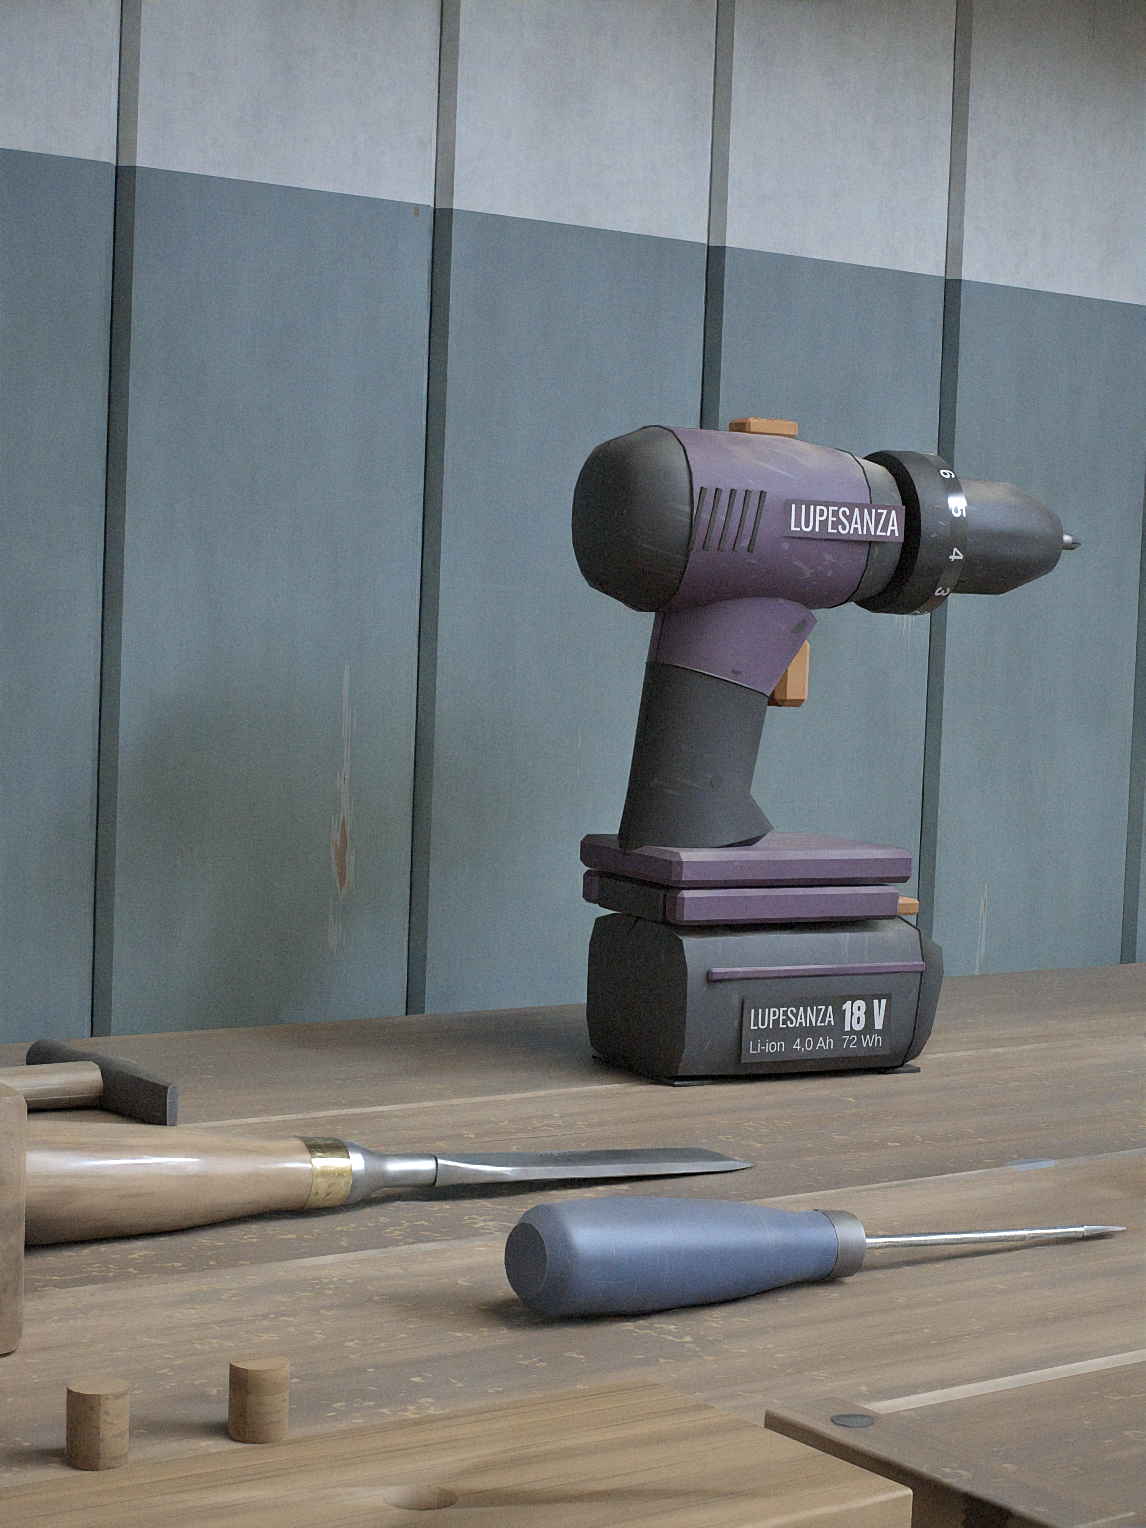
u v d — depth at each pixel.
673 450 0.921
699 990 0.925
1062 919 1.299
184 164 0.997
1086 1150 0.846
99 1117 0.840
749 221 1.156
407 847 1.076
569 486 1.110
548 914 1.119
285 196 1.023
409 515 1.066
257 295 1.019
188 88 0.996
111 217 0.985
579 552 0.946
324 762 1.051
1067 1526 0.441
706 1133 0.852
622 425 1.124
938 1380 0.586
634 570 0.921
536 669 1.107
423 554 1.077
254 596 1.028
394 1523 0.396
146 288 0.992
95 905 1.004
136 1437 0.526
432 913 1.086
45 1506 0.397
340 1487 0.411
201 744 1.019
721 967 0.929
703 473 0.920
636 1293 0.620
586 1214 0.617
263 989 1.042
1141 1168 0.821
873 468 0.966
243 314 1.016
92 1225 0.670
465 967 1.097
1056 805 1.291
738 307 1.155
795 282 1.173
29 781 0.978
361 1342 0.599
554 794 1.117
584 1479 0.420
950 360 1.234
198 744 1.018
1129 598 1.311
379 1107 0.876
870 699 1.216
